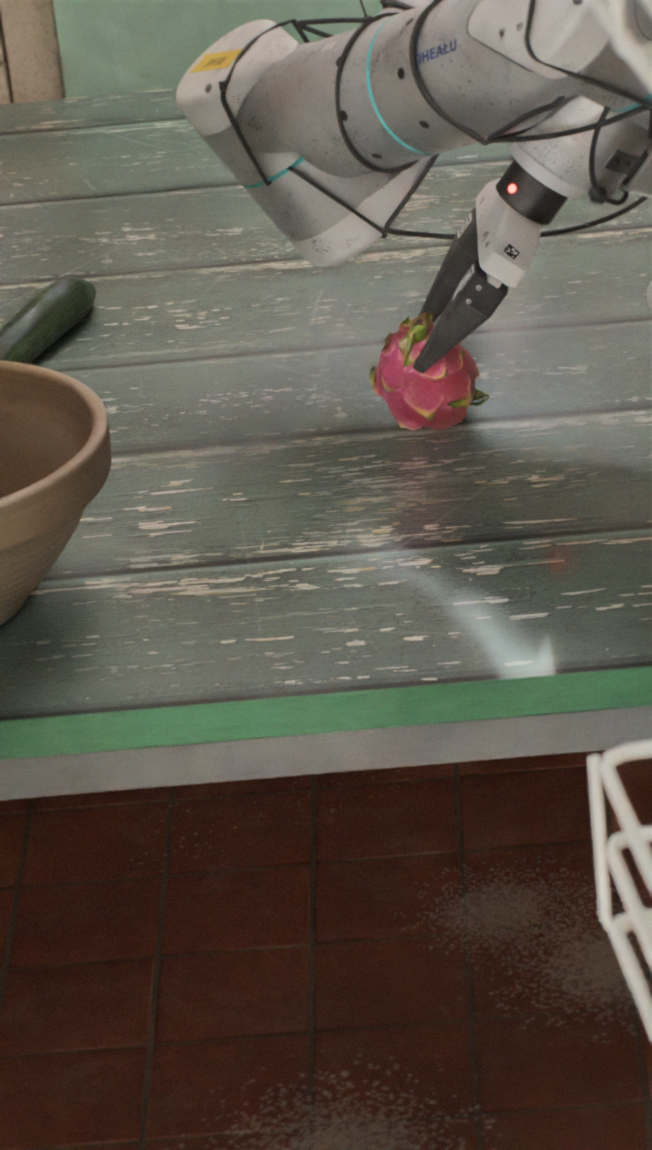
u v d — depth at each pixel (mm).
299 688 2205
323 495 2467
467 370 2515
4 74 3555
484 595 2299
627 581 2297
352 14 3478
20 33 3535
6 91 3563
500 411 2572
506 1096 3062
